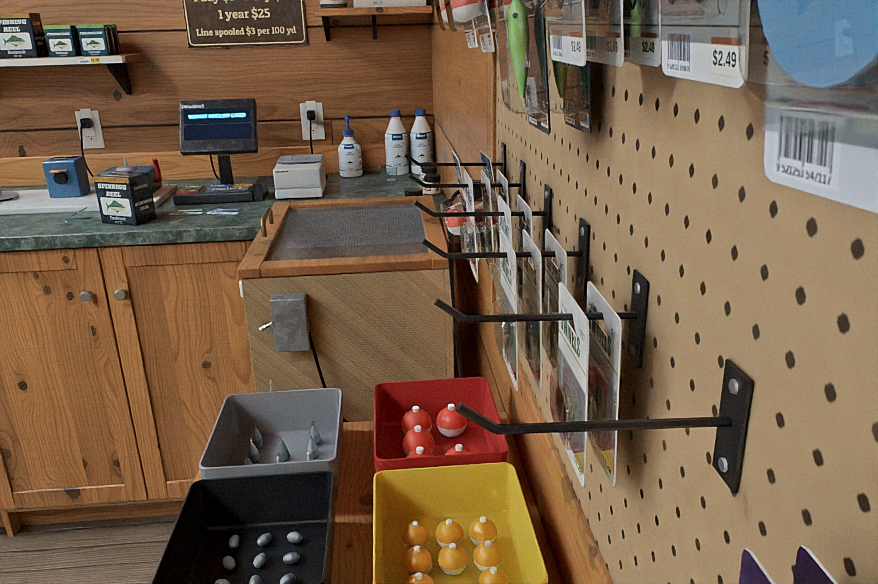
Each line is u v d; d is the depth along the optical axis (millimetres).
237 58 2228
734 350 309
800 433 262
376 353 1317
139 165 2301
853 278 227
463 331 1710
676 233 365
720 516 331
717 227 319
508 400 1074
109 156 2284
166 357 1902
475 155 1311
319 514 859
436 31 2037
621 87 437
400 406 1059
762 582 212
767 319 281
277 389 1326
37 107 2232
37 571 1939
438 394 1058
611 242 472
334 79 2273
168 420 1968
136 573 1922
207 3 2160
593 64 491
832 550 246
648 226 404
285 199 2026
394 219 1717
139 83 2231
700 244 337
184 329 1878
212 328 1884
